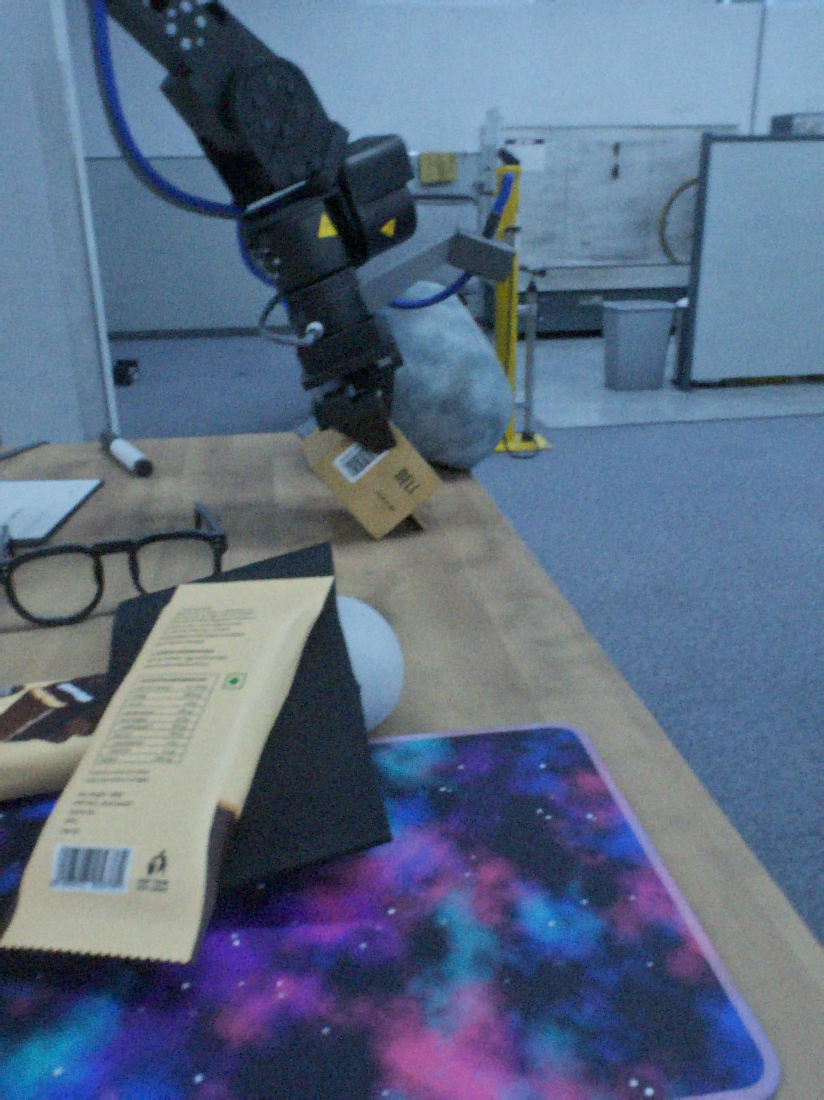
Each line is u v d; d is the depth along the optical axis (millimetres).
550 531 3063
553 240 7257
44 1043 291
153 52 576
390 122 6827
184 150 6694
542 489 3484
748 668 2185
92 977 315
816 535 2991
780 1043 290
